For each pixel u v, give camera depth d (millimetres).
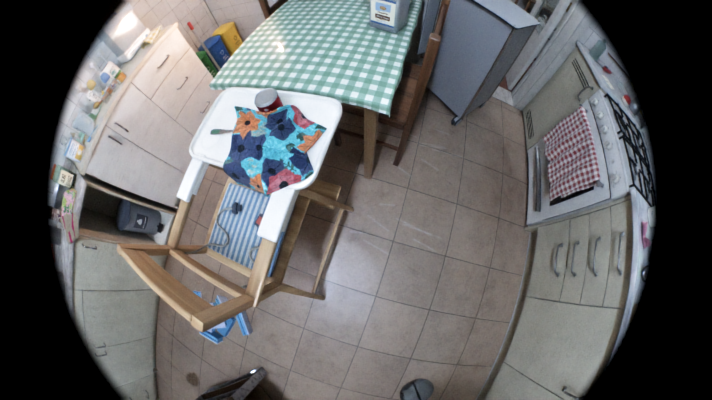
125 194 832
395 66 603
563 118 840
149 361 880
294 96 585
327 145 527
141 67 626
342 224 1242
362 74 598
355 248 1205
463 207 1230
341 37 658
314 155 534
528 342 722
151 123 863
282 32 696
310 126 553
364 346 1057
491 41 697
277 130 515
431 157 1321
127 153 751
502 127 1365
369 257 1188
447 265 1150
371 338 1068
